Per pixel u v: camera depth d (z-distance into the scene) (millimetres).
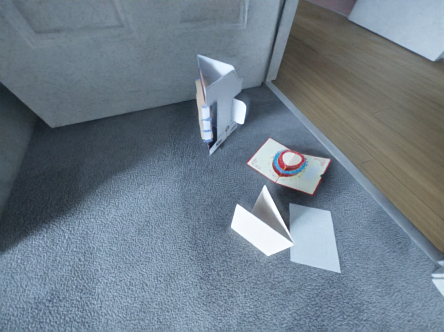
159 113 631
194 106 665
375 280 348
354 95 760
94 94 526
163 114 629
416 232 407
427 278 354
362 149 565
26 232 374
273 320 306
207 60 425
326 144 569
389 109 707
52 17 377
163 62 533
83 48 435
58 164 482
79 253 355
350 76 864
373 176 502
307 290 334
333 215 426
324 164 470
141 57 500
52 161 487
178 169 488
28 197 421
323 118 654
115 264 346
